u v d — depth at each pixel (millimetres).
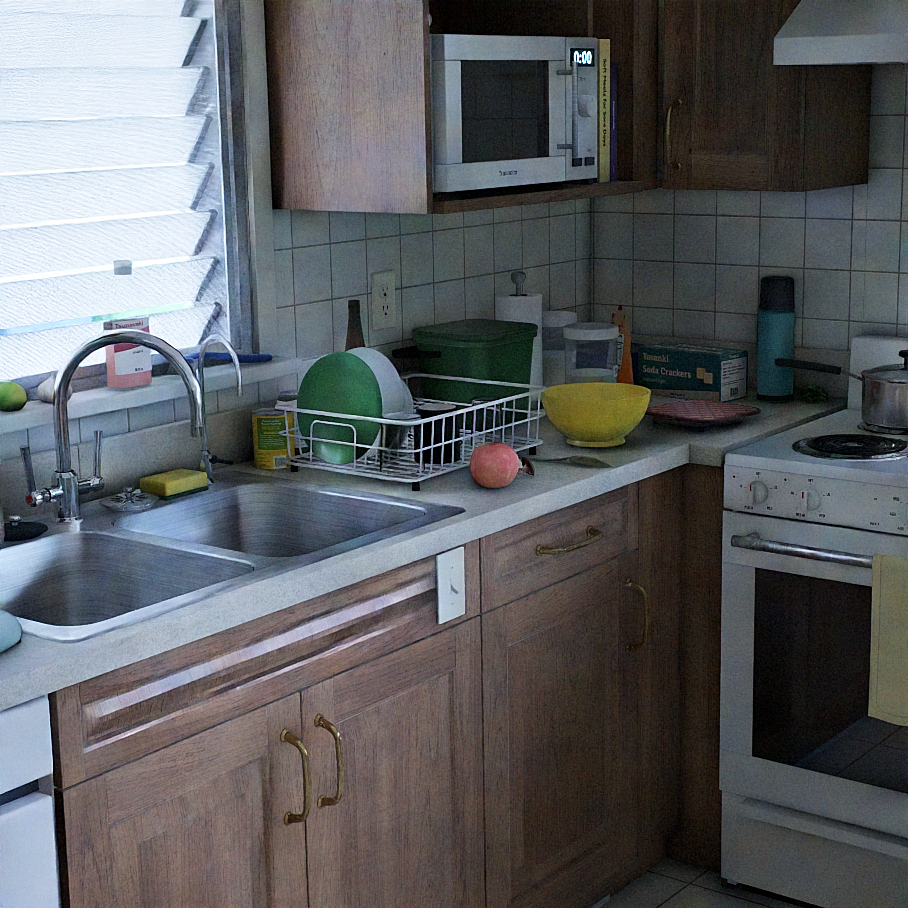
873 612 3037
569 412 3209
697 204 3878
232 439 3159
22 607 2632
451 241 3640
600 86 3425
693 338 3946
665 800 3439
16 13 2719
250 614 2355
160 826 2316
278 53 3126
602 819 3251
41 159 2788
